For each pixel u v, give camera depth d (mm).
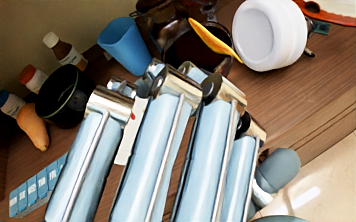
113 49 320
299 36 225
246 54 282
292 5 225
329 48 274
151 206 59
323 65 266
